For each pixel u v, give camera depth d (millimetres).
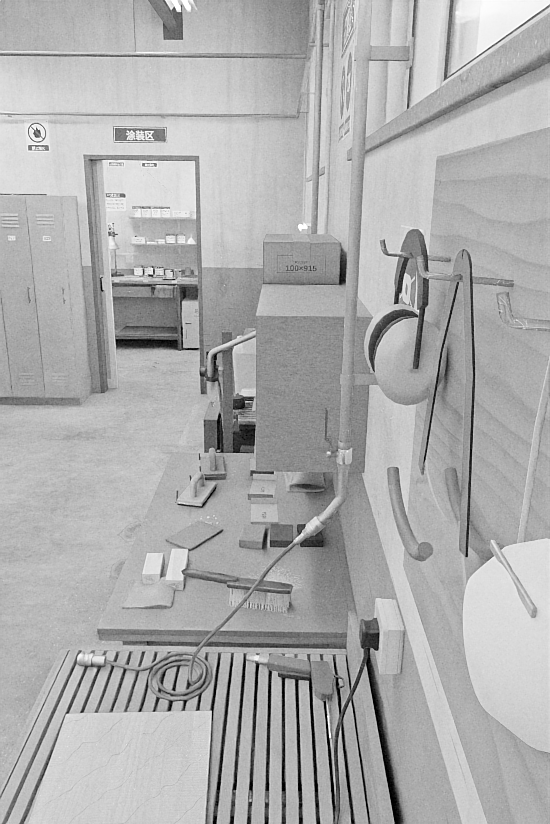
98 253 6040
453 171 695
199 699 1419
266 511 2131
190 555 1869
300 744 1243
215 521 2065
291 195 5749
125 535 3698
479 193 602
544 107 501
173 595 1673
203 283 5995
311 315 1409
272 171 5689
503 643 342
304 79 3679
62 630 2889
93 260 5940
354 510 1696
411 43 1006
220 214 5806
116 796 1099
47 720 1280
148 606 1624
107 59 5435
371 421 1409
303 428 1480
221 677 1398
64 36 5386
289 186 5726
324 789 1137
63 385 5851
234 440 3180
